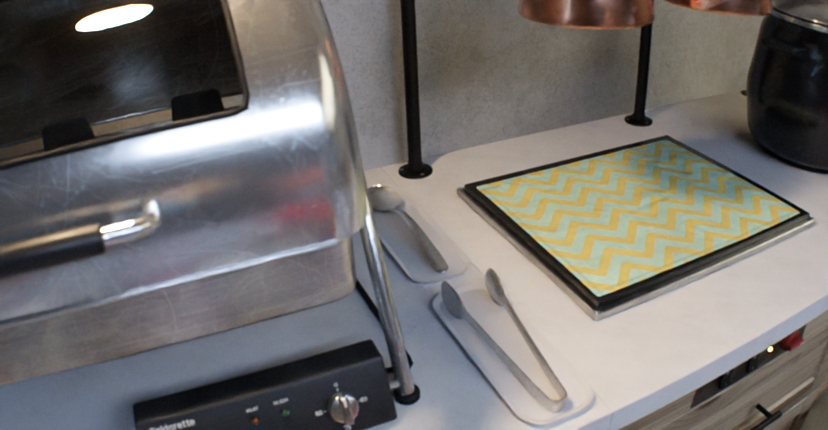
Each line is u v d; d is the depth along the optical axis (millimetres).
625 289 802
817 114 1022
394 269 909
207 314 577
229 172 481
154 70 835
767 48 1098
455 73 1188
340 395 615
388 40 1107
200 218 480
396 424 652
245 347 769
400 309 827
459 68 1187
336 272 616
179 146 466
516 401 667
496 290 799
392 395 690
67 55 760
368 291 865
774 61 1079
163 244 474
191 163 470
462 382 703
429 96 1187
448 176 1163
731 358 719
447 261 915
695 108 1430
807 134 1054
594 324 778
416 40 1068
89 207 445
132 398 687
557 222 957
